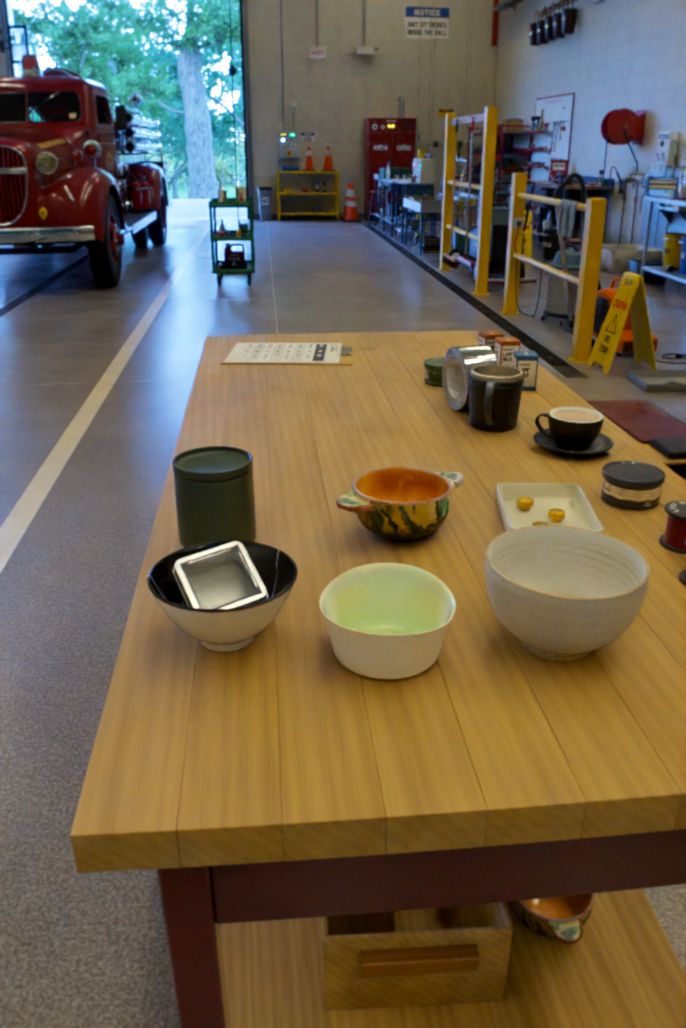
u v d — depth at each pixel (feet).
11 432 13.904
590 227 17.240
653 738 2.369
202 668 2.696
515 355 5.697
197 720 2.450
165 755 2.307
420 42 51.316
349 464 4.413
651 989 3.869
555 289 21.949
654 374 17.187
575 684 2.613
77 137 29.009
